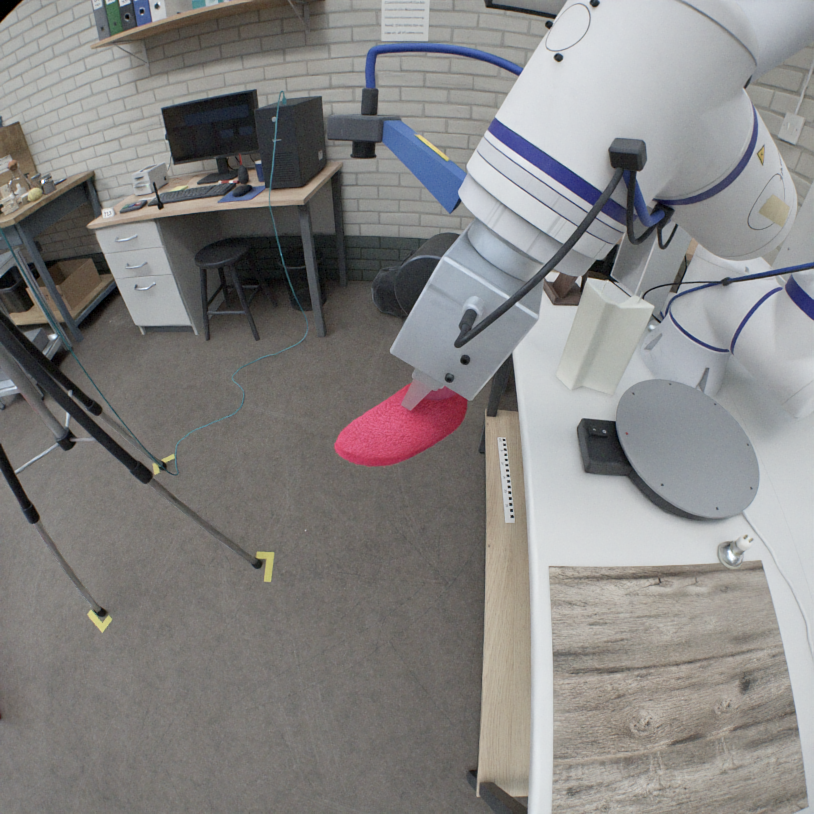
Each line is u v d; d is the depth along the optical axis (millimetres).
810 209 682
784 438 622
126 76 1322
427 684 1004
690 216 205
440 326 231
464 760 860
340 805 762
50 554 1126
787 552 484
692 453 546
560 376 714
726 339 582
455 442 1577
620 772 314
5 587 999
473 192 196
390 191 1905
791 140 691
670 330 696
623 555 498
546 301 894
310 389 1738
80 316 1938
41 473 1354
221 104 1383
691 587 459
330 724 913
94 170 1716
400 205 1964
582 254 197
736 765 295
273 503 1368
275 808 736
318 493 1405
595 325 592
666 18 98
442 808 769
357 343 1951
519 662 864
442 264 205
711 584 459
